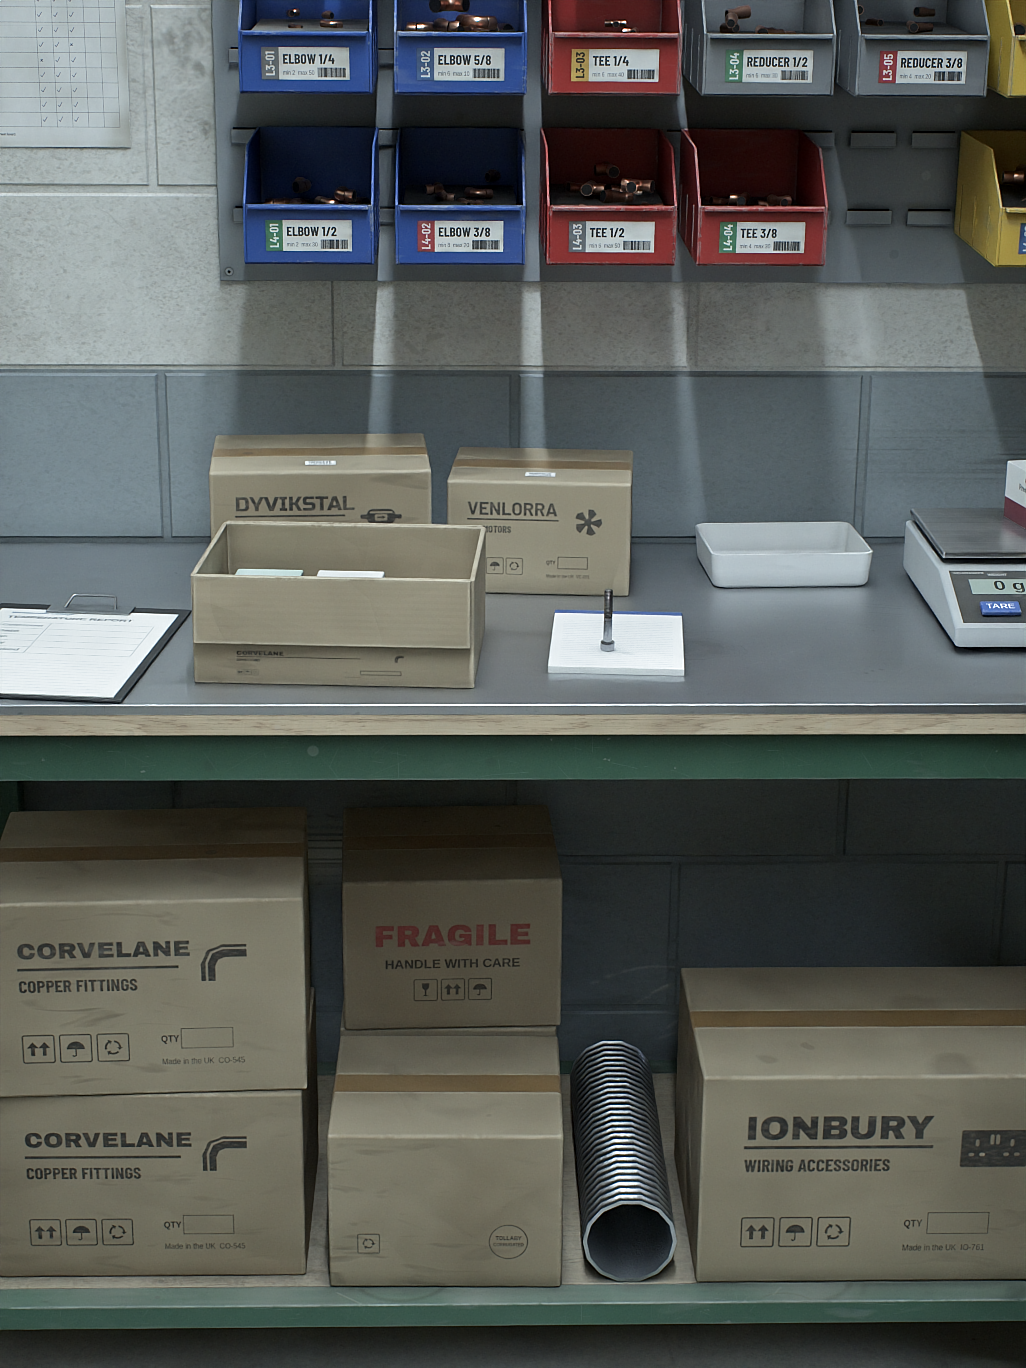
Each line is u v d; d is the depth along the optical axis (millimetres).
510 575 2844
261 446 2882
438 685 2516
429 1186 2713
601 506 2810
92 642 2643
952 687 2532
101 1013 2660
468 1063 2858
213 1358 2891
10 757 2500
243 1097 2700
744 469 3058
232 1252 2765
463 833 3026
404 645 2488
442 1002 2932
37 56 2868
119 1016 2663
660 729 2483
